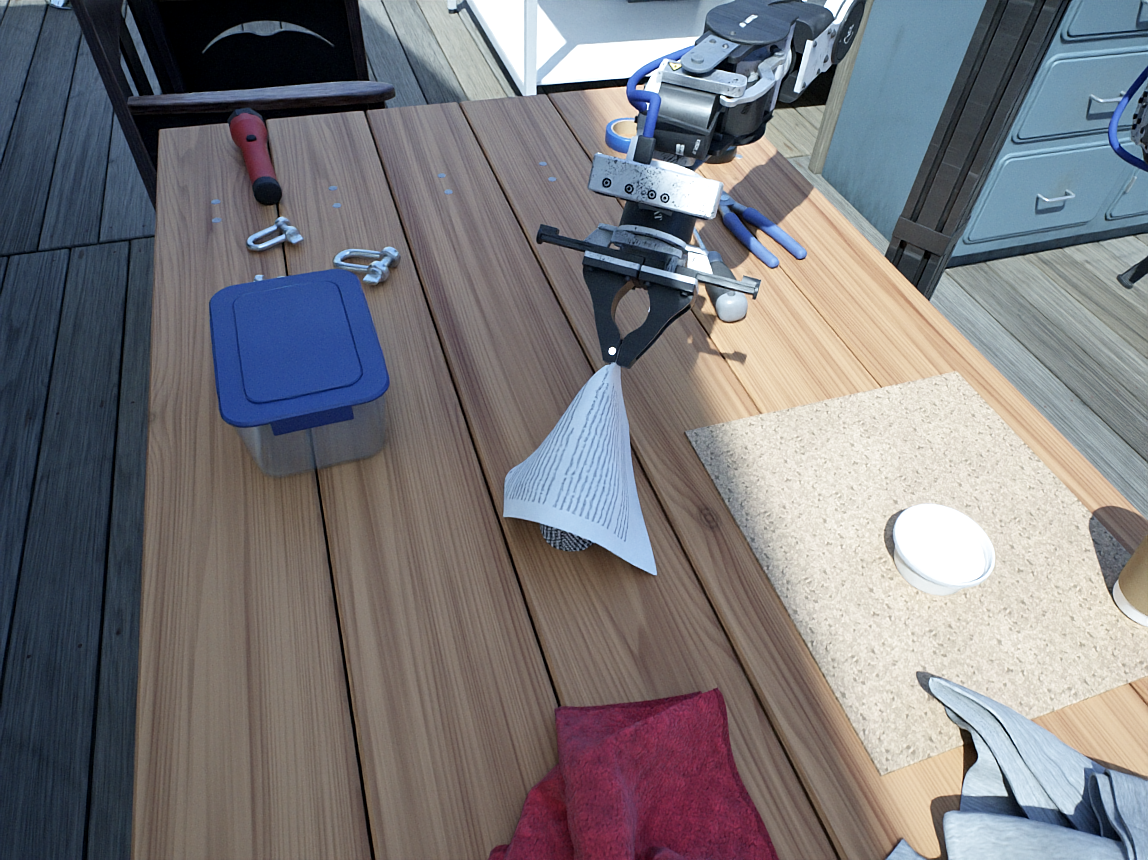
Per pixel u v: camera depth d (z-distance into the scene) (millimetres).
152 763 490
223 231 881
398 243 885
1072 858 421
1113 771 483
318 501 638
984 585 614
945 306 2140
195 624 556
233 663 538
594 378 597
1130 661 576
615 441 603
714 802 491
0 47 2878
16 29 2992
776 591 599
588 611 581
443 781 493
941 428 730
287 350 633
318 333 650
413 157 1017
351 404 602
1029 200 2085
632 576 604
